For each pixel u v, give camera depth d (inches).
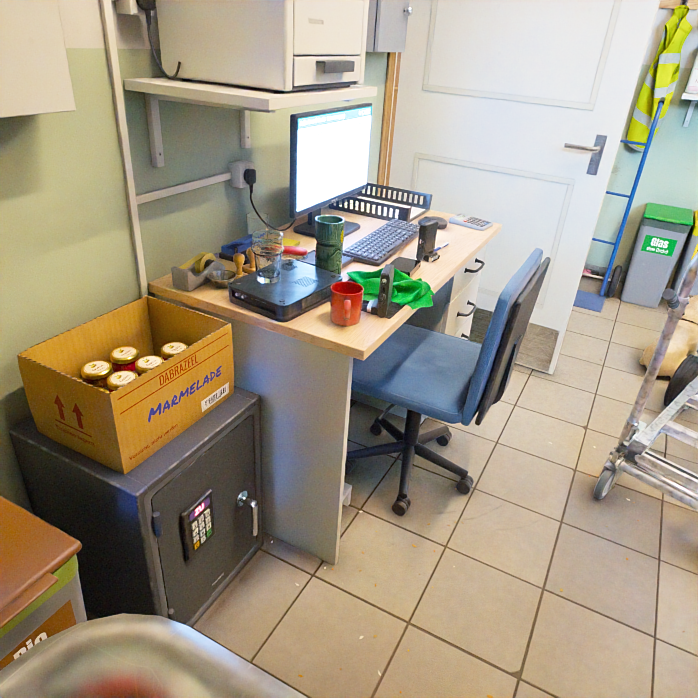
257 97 44.58
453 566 66.32
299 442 59.24
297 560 65.67
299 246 71.86
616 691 54.72
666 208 133.99
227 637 56.93
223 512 56.58
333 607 60.65
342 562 65.83
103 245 53.28
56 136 46.06
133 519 45.41
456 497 76.32
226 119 63.29
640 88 131.46
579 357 112.82
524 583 64.93
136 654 2.85
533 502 76.45
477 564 66.84
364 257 68.04
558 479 80.82
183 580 53.50
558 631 59.91
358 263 68.00
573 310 132.60
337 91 52.79
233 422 53.26
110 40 47.40
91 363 51.29
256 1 44.77
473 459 83.43
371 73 89.94
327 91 52.00
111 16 46.87
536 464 83.37
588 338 120.41
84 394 43.16
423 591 63.25
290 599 61.15
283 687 2.78
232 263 65.38
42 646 2.86
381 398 65.85
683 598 64.55
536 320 102.68
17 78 37.90
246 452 57.26
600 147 85.90
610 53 80.78
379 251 69.98
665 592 65.11
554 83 85.90
